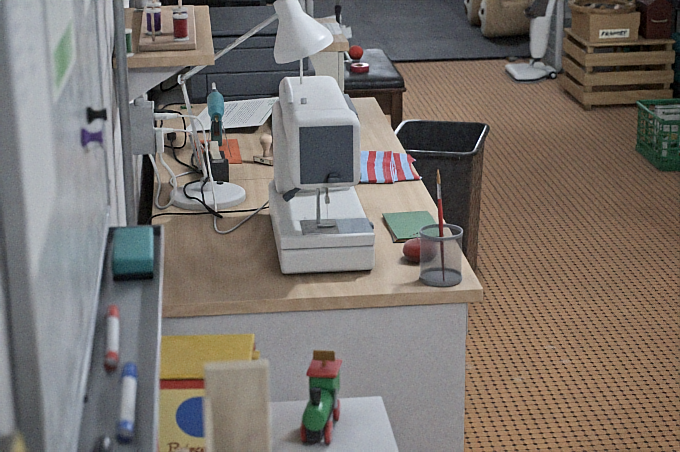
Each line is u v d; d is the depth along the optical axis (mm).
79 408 1327
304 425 1965
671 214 5418
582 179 5870
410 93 7374
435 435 2747
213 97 3542
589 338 4292
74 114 1460
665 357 4152
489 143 6423
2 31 935
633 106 7049
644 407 3840
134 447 1315
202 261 2813
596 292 4653
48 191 1169
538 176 5919
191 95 4108
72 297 1345
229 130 3782
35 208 1070
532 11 7550
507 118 6852
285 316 2638
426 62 8098
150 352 1523
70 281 1332
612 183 5811
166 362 1924
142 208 3492
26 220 981
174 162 3494
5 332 990
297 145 2644
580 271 4841
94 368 1485
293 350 2661
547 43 7626
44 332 1096
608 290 4669
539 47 7619
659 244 5093
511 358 4159
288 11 3068
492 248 5075
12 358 1008
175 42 2508
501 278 4787
